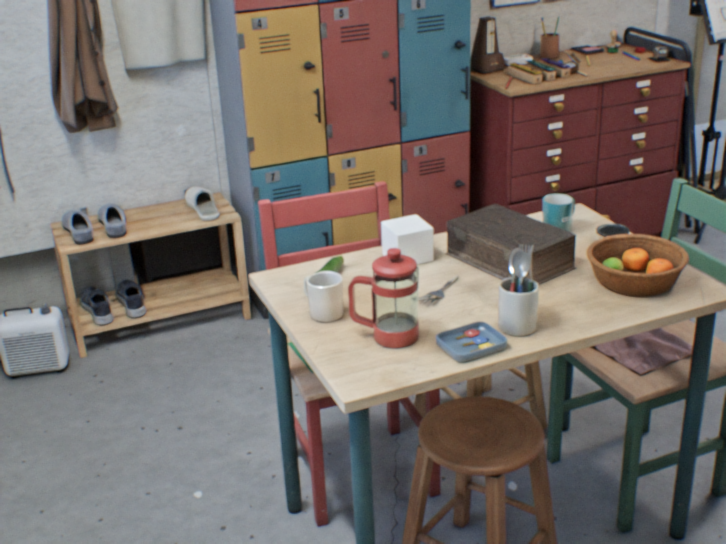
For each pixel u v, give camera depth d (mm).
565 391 2952
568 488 2771
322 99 3456
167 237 3952
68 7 3166
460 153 3778
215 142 3741
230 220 3563
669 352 2556
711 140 4583
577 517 2658
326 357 2051
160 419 3168
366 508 2067
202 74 3606
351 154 3590
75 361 3527
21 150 3455
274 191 3525
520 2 4000
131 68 3440
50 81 3316
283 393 2537
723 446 2637
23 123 3421
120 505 2781
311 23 3328
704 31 4432
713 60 4548
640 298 2235
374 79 3506
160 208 3691
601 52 4130
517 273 2087
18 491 2857
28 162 3481
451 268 2418
